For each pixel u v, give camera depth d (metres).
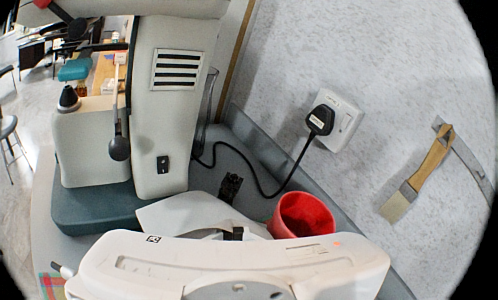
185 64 0.196
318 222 0.319
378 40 0.247
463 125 0.140
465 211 0.127
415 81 0.210
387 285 0.234
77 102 0.203
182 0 0.138
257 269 0.100
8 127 0.659
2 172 0.731
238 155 0.526
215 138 0.558
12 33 1.770
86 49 0.146
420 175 0.202
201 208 0.308
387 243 0.266
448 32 0.121
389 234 0.265
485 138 0.096
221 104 0.617
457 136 0.151
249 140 0.550
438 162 0.174
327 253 0.109
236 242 0.132
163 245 0.118
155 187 0.284
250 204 0.405
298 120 0.429
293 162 0.443
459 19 0.084
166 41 0.170
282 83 0.449
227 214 0.304
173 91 0.210
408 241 0.228
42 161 0.291
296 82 0.417
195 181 0.414
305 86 0.399
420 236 0.207
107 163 0.264
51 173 0.284
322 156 0.389
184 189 0.318
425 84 0.195
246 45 0.524
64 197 0.222
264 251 0.119
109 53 1.213
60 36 2.039
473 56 0.088
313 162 0.410
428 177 0.206
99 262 0.079
